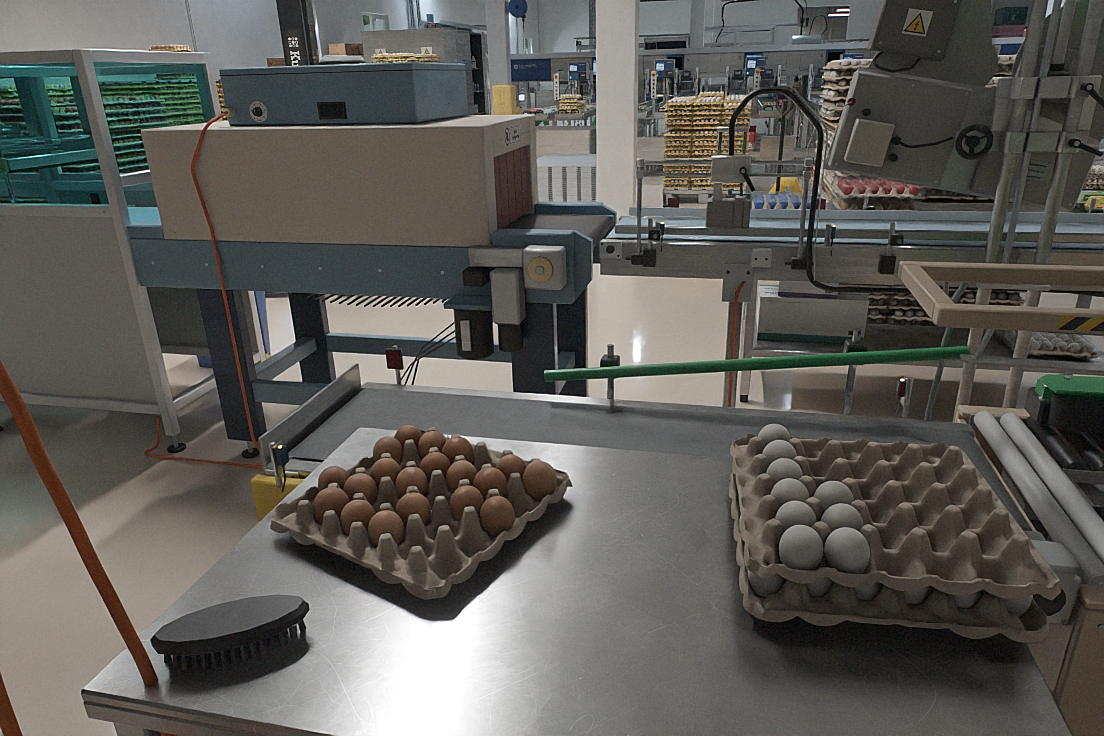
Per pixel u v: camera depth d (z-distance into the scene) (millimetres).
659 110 10629
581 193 7468
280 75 2396
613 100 6643
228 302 2631
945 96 1988
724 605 797
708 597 810
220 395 2792
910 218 2456
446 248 2361
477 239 2322
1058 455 1386
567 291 2323
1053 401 1422
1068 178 2020
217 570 877
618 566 865
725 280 2276
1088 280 1273
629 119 6672
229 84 2446
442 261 2381
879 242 2199
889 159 2056
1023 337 2053
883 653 726
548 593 823
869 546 748
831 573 722
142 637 773
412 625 780
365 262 2444
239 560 894
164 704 689
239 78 2431
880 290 2170
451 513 932
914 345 3134
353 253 2441
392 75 2314
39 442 636
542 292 2343
